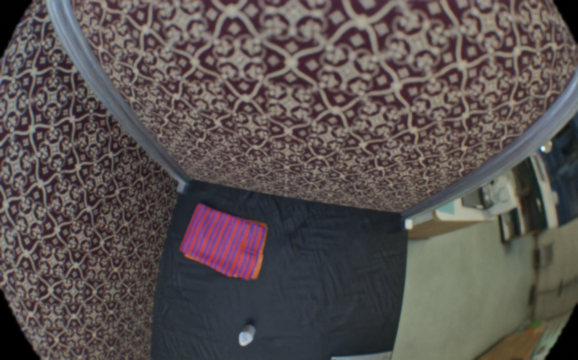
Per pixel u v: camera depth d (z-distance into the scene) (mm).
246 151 348
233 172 450
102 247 221
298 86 197
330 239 499
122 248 281
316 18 121
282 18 125
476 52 91
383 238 501
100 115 200
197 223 459
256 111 245
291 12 118
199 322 365
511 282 985
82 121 162
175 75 191
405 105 185
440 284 1157
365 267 463
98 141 208
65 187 141
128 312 253
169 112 263
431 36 102
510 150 160
